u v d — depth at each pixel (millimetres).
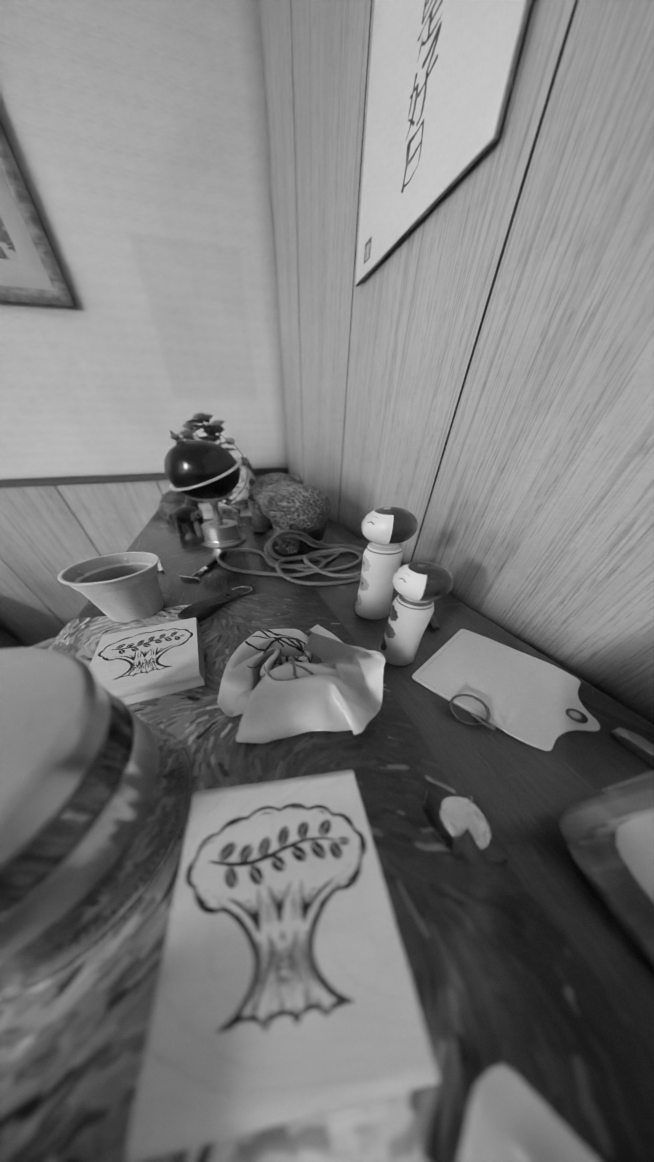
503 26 197
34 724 88
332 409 609
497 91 208
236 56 548
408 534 237
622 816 108
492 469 288
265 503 484
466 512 332
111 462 930
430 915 119
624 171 167
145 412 869
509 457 269
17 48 493
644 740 178
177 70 542
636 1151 79
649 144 156
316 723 178
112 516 1042
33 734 85
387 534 235
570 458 223
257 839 124
